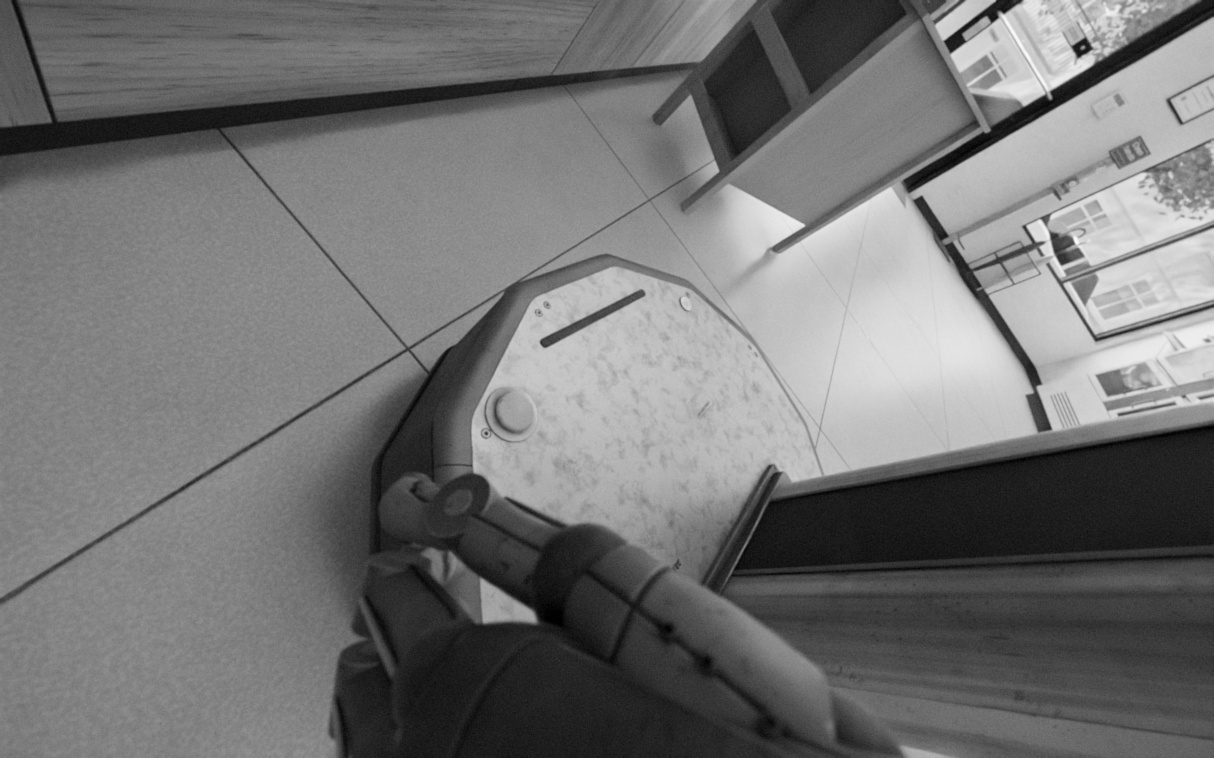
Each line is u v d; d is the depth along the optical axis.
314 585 0.447
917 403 1.916
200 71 0.428
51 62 0.345
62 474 0.374
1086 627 0.227
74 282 0.425
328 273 0.577
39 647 0.334
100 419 0.400
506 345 0.390
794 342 1.383
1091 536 0.261
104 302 0.433
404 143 0.739
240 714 0.383
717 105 1.328
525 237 0.829
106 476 0.389
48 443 0.376
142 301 0.451
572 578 0.095
